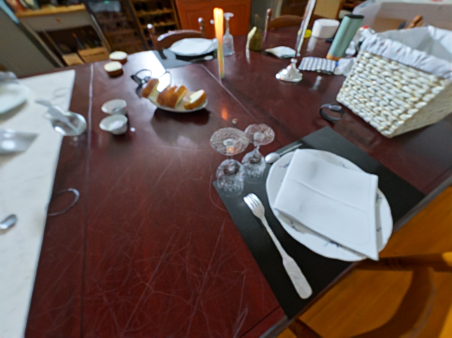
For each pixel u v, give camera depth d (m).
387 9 1.216
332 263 0.289
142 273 0.285
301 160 0.399
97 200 0.372
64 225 0.338
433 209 1.101
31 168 0.428
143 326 0.244
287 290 0.266
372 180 0.358
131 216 0.348
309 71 0.763
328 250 0.283
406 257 0.389
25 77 0.761
